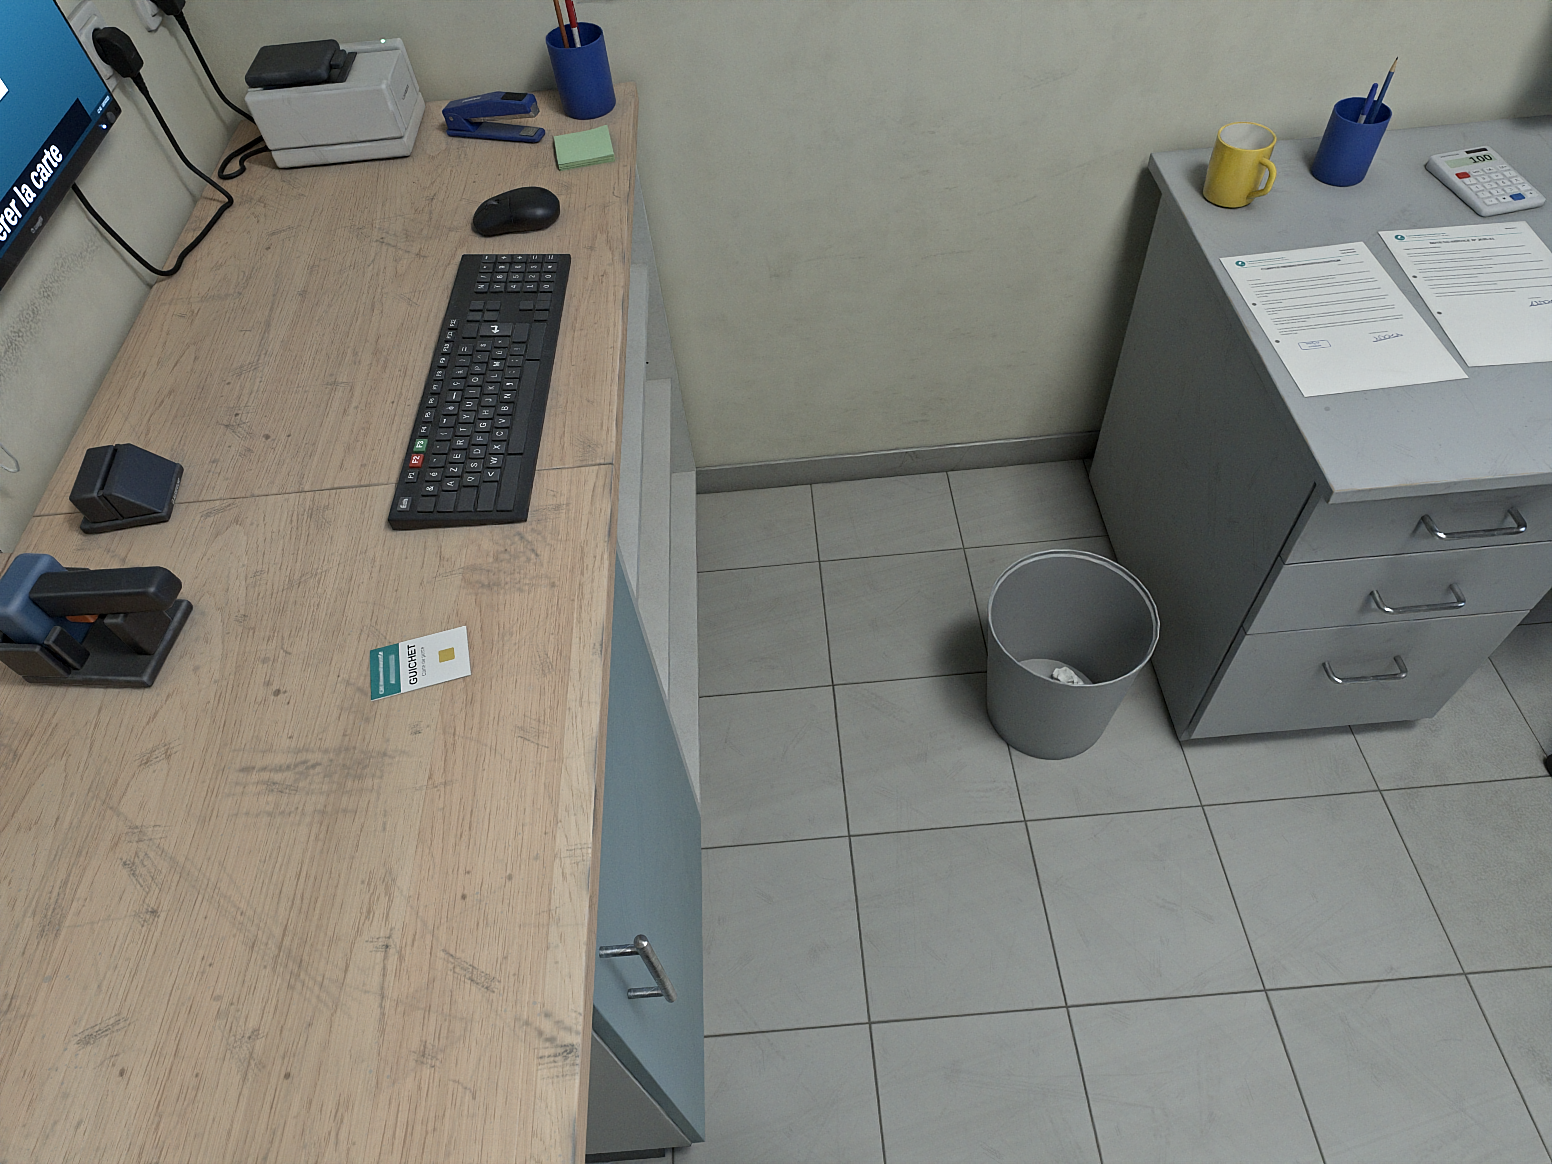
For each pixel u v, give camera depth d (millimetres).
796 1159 1427
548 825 773
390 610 912
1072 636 1828
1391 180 1534
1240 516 1440
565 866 752
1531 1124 1393
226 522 994
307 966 719
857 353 1944
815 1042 1519
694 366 1945
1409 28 1513
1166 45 1510
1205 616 1596
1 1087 682
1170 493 1696
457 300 1161
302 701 858
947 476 2209
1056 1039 1499
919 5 1443
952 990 1552
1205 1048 1479
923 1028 1521
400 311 1185
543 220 1252
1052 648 1872
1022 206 1712
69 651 859
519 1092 659
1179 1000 1521
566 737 819
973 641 1939
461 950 718
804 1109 1465
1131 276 1841
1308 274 1410
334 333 1168
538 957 712
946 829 1711
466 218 1297
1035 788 1746
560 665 863
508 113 1374
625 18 1432
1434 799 1686
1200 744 1776
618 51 1468
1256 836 1668
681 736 1744
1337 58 1542
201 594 939
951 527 2117
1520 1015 1477
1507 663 1833
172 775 822
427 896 745
